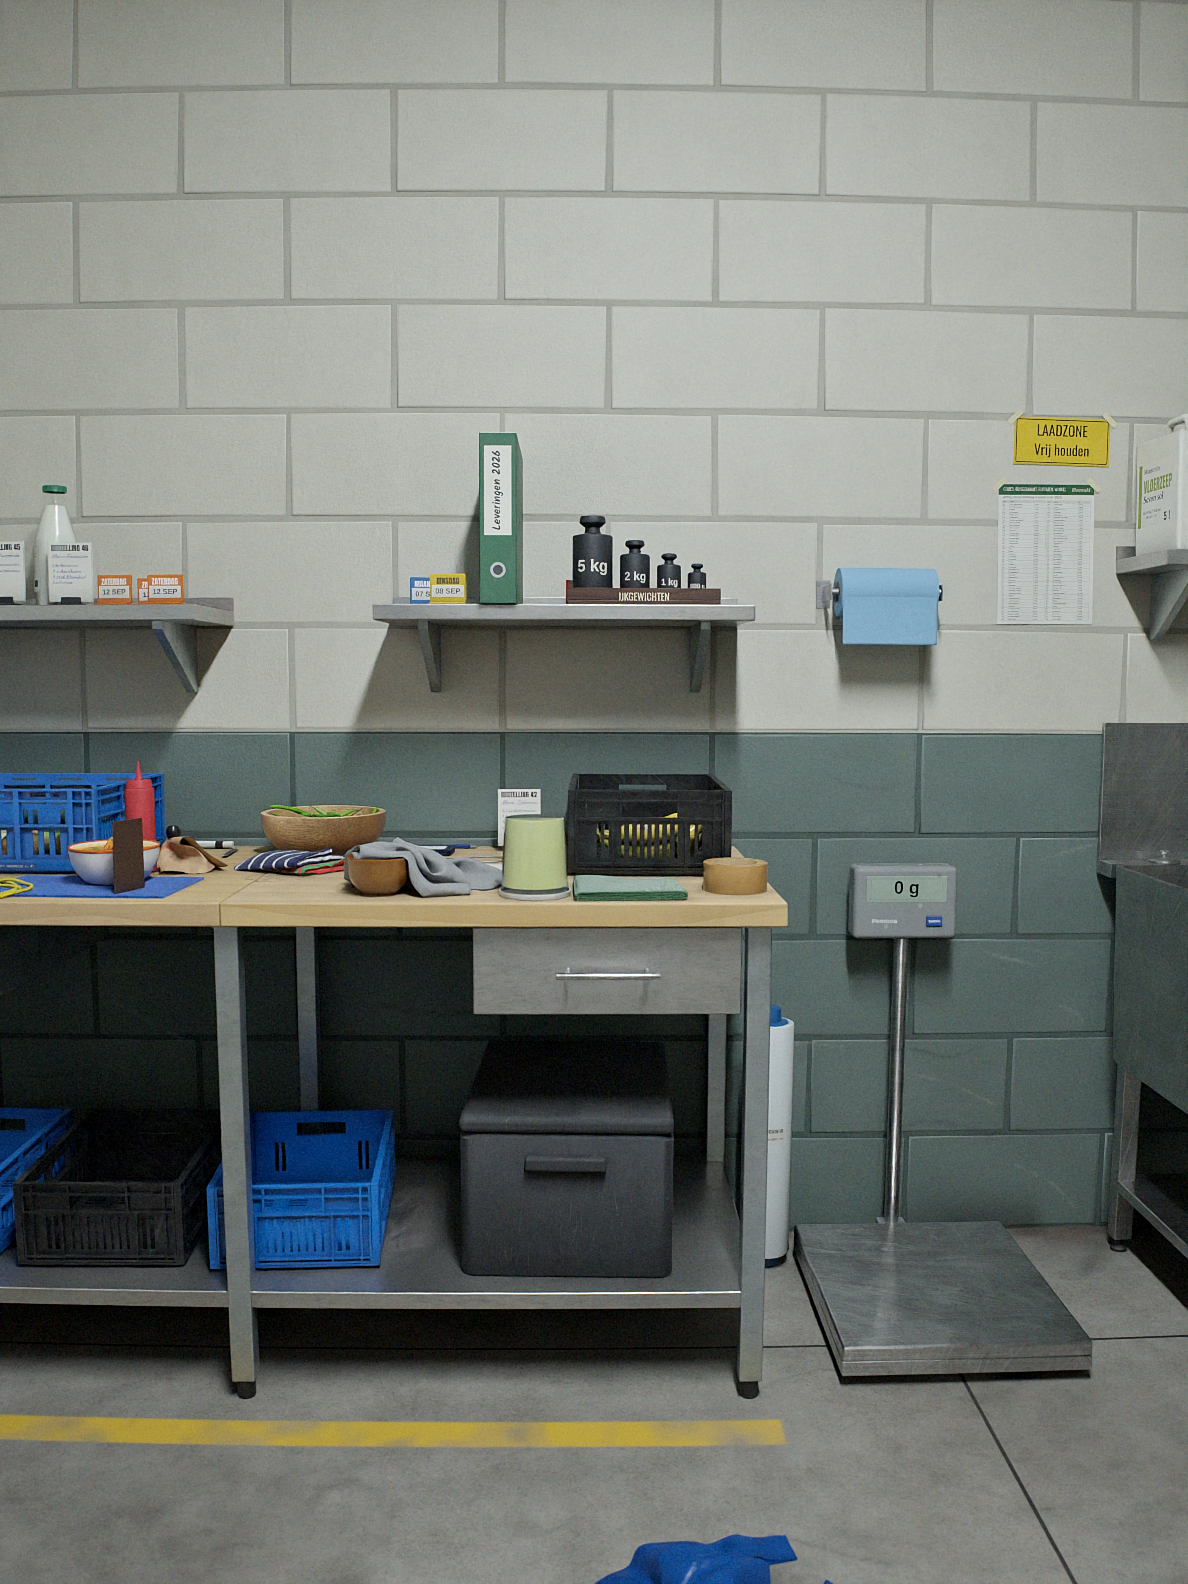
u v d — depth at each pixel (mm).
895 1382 2208
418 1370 2249
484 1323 2421
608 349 2639
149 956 2747
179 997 2757
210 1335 2359
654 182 2604
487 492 2373
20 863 2296
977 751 2732
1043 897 2766
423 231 2608
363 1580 1701
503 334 2631
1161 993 2448
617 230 2614
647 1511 1857
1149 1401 2130
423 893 2073
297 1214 2195
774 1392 2181
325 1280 2173
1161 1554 1737
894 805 2741
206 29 2559
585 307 2628
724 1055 2710
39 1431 2032
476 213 2606
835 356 2645
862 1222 2832
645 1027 2781
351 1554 1754
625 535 2675
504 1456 1994
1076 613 2705
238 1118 2092
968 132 2604
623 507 2670
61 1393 2147
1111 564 2698
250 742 2706
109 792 2385
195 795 2715
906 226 2621
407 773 2718
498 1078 2380
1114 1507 1847
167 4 2552
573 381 2643
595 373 2642
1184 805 2732
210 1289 2132
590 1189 2174
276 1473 1939
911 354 2647
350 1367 2256
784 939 2768
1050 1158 2826
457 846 2680
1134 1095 2672
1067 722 2730
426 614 2406
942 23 2580
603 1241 2183
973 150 2608
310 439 2645
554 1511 1856
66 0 2546
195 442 2642
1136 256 2635
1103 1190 2835
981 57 2589
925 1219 2834
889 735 2726
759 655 2705
